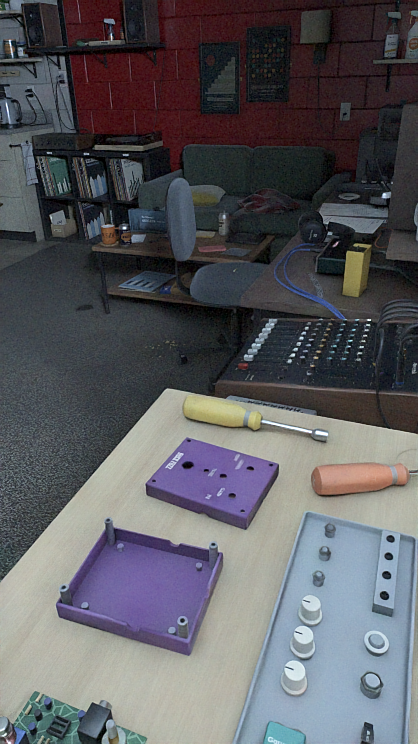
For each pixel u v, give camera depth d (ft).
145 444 2.162
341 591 1.519
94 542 1.714
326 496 1.873
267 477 1.881
